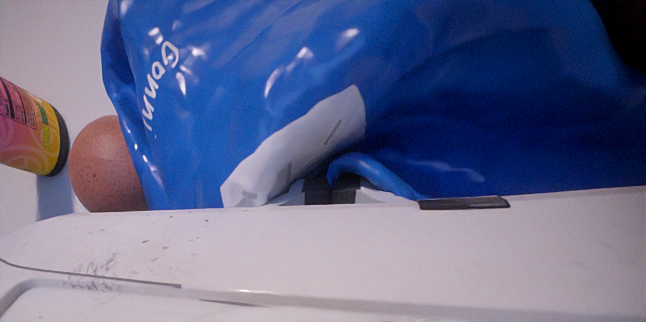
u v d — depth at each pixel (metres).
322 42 0.077
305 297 0.050
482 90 0.084
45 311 0.065
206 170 0.101
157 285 0.060
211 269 0.061
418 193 0.105
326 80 0.078
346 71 0.077
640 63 0.075
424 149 0.115
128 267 0.067
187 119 0.104
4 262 0.078
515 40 0.074
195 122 0.102
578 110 0.079
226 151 0.093
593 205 0.054
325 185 0.107
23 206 0.291
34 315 0.064
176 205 0.121
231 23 0.100
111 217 0.092
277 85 0.082
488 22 0.072
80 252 0.077
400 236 0.058
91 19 0.219
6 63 0.271
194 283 0.058
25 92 0.222
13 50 0.264
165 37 0.108
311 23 0.080
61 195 0.262
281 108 0.083
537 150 0.094
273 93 0.083
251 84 0.087
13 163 0.228
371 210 0.067
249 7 0.099
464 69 0.081
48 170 0.248
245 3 0.101
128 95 0.157
